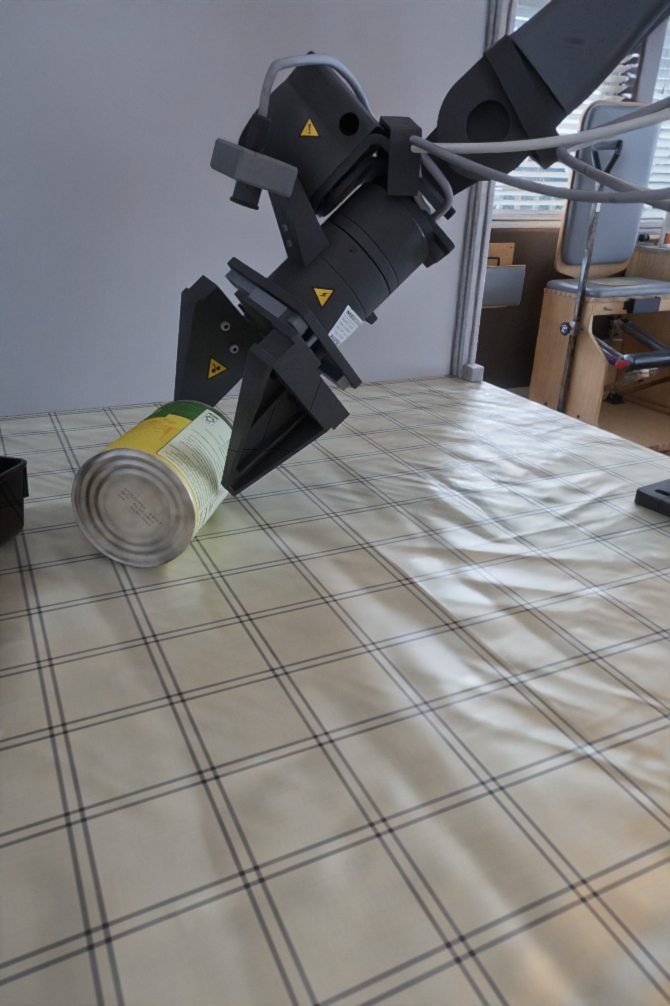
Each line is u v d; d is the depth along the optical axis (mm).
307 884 252
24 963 225
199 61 655
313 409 437
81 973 223
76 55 615
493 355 3773
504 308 3689
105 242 678
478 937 237
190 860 259
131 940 232
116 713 326
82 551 461
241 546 474
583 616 412
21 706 329
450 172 481
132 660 362
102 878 252
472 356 882
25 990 218
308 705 335
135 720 323
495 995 221
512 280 3534
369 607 412
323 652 372
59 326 689
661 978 227
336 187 452
